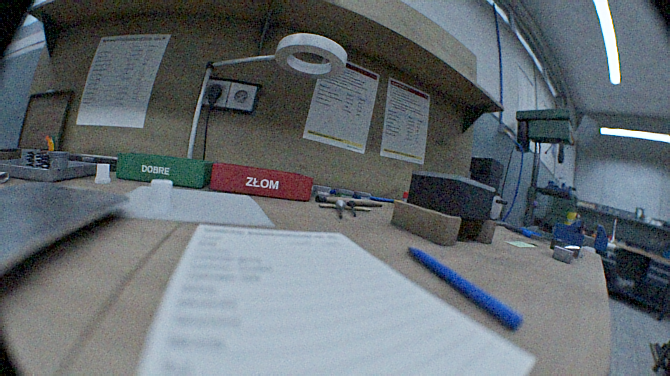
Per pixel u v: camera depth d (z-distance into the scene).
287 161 0.608
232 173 0.358
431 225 0.279
